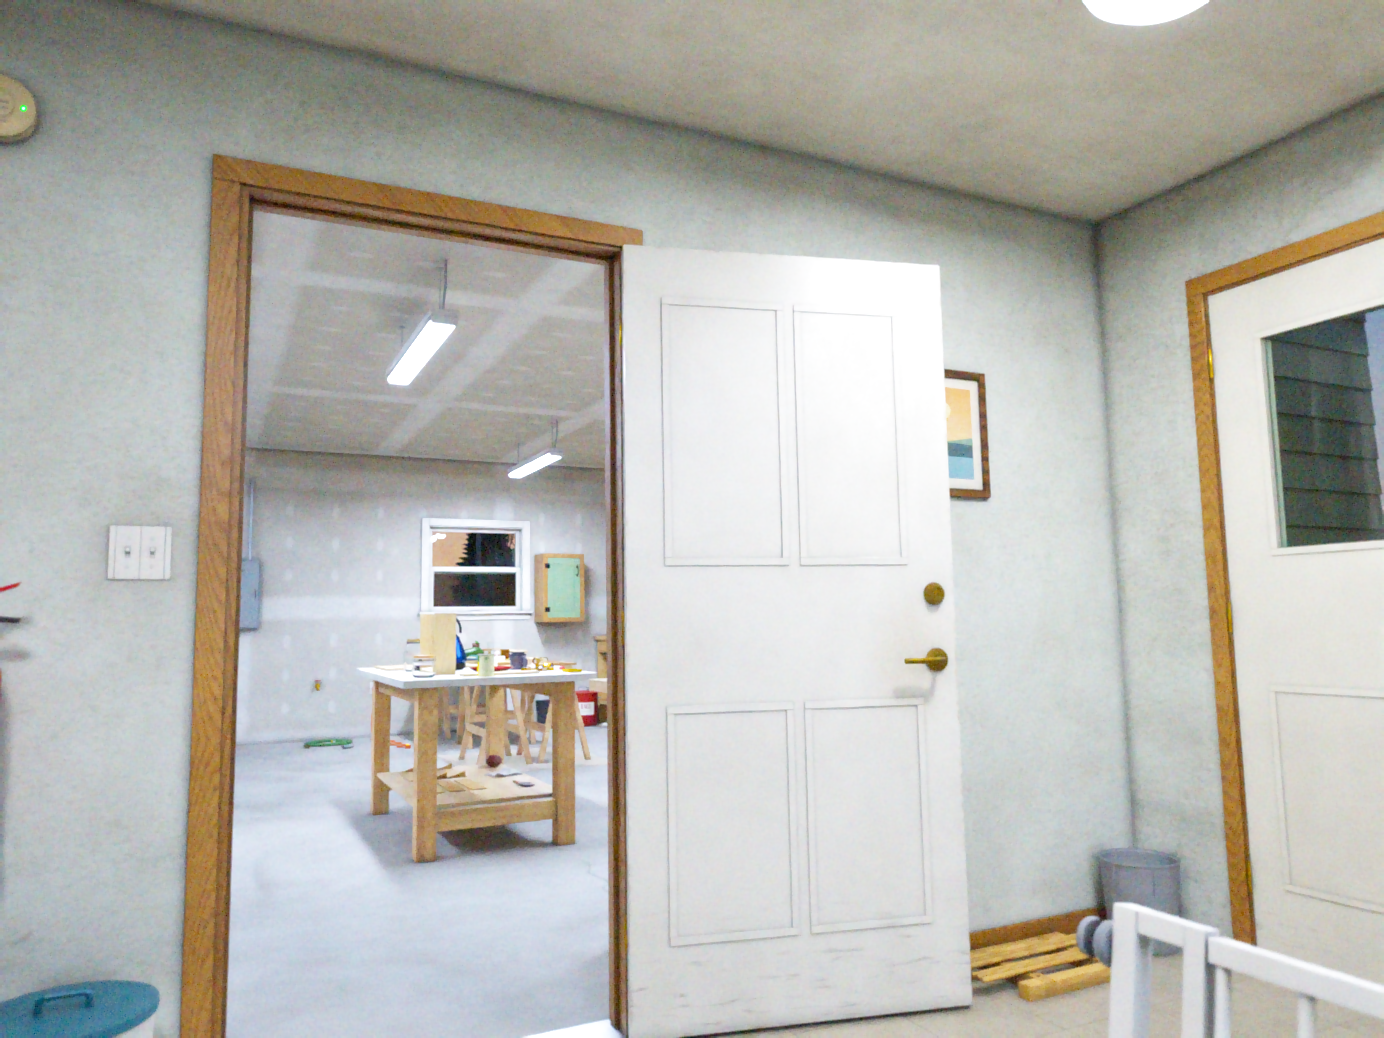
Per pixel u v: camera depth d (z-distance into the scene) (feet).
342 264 14.792
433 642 16.385
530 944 10.416
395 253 14.392
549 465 33.858
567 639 33.498
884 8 7.432
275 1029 8.319
